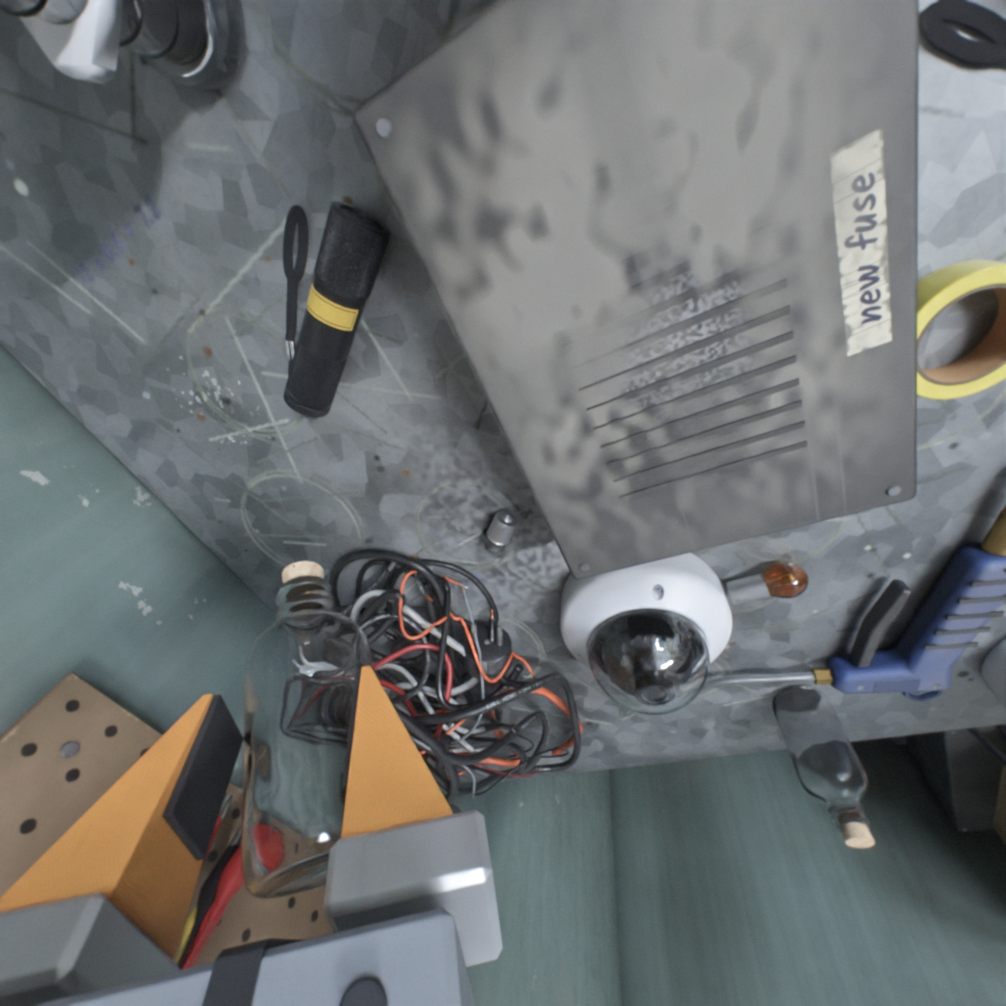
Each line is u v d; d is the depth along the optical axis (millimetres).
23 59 205
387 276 234
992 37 160
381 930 66
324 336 230
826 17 120
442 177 153
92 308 267
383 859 80
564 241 157
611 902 831
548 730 413
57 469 298
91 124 216
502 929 541
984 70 166
